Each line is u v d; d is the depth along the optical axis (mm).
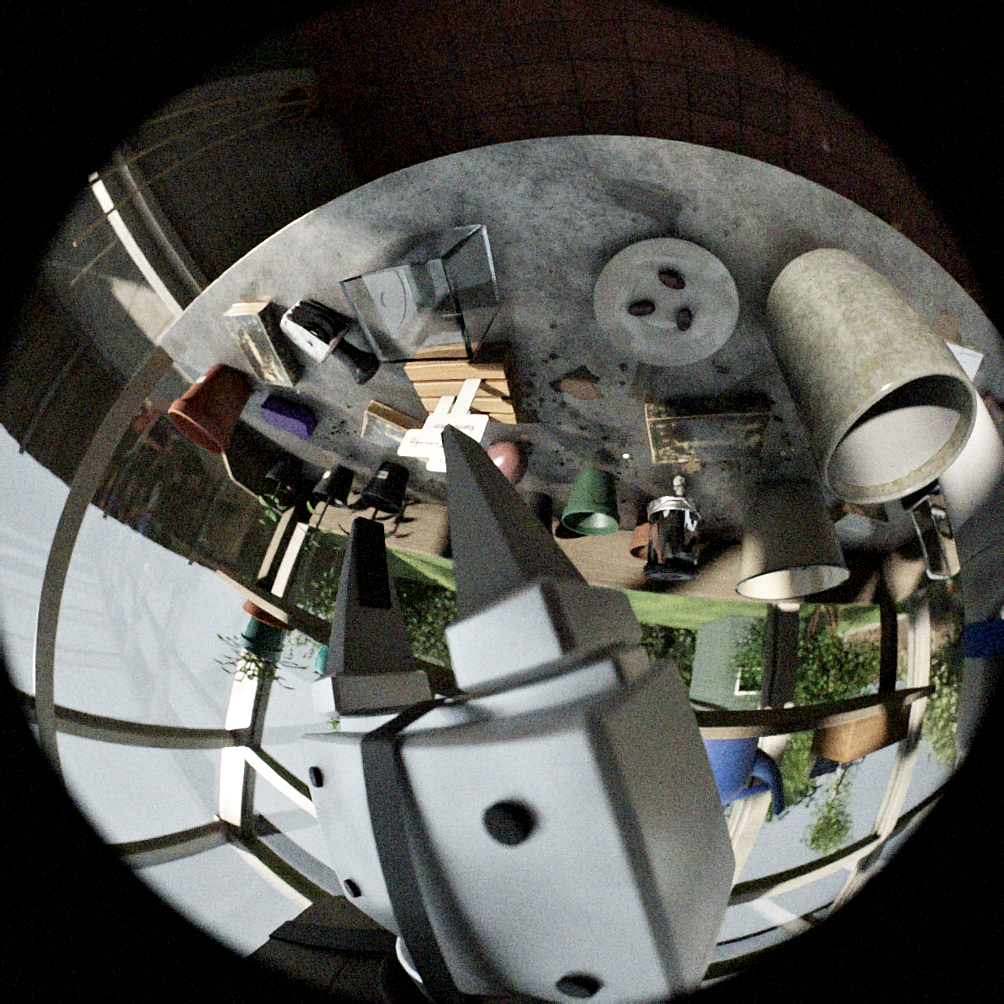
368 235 182
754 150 296
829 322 84
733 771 235
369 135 482
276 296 240
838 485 120
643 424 317
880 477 107
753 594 377
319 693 68
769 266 128
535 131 474
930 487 163
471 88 349
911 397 79
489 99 384
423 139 516
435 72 288
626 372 264
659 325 205
